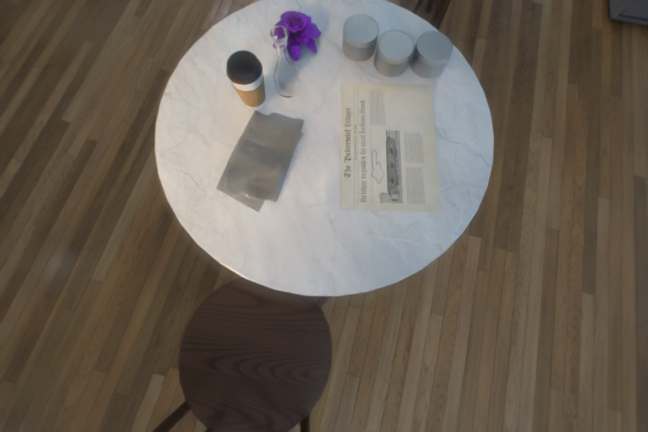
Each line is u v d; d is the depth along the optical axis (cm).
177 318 120.9
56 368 115.1
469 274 128.3
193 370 74.8
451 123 62.1
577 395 116.7
